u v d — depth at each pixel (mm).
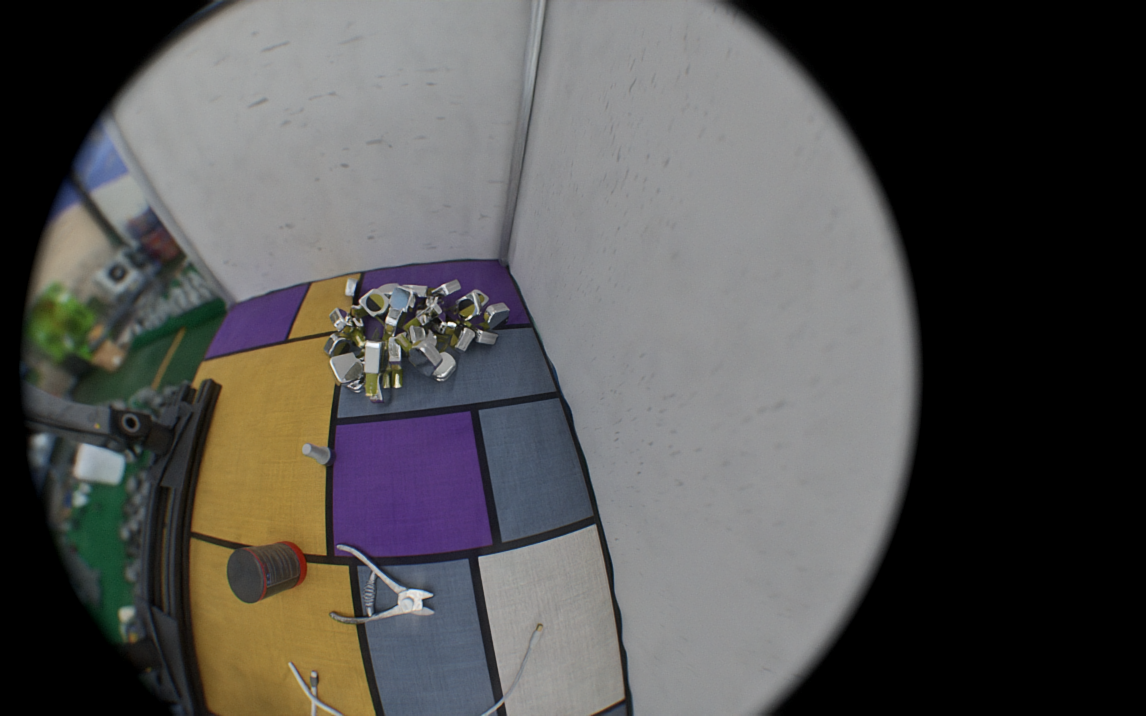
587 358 314
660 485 183
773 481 71
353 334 409
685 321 150
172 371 1280
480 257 619
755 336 89
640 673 123
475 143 349
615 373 262
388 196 421
